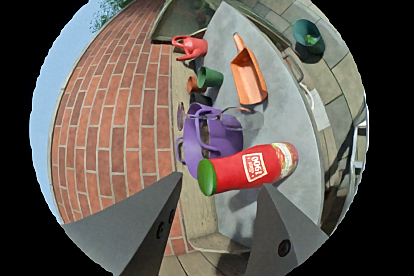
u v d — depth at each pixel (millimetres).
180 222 484
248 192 355
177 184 56
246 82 351
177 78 720
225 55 477
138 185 487
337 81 462
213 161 167
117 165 480
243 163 171
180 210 509
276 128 278
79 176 373
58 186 271
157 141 590
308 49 592
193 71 786
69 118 426
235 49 411
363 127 209
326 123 485
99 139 481
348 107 393
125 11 920
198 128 316
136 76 665
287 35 828
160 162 561
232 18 394
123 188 454
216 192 154
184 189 524
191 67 794
